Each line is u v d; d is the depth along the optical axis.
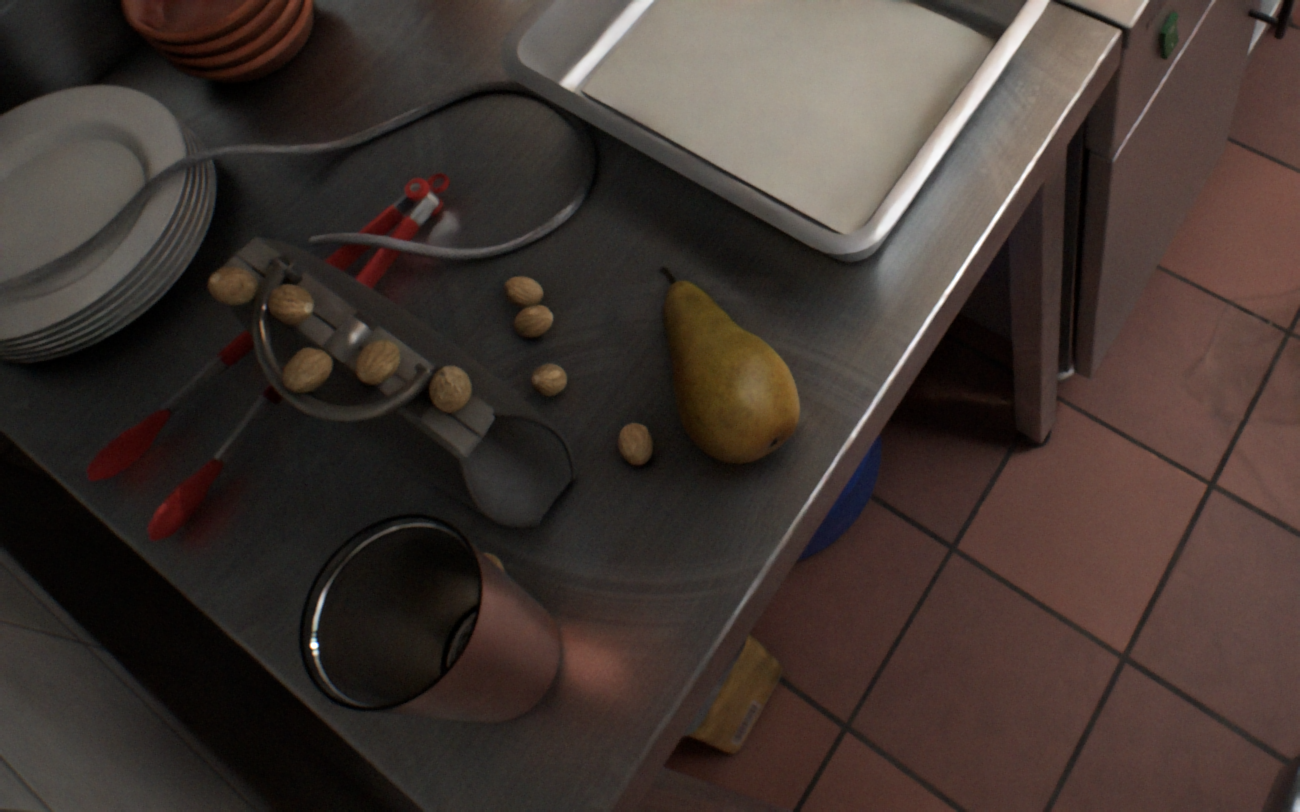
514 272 0.836
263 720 0.928
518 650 0.625
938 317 0.795
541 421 0.678
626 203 0.857
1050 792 1.417
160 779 0.693
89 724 0.696
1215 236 1.780
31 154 0.879
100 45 0.955
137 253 0.810
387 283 0.841
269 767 0.839
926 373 1.709
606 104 0.899
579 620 0.707
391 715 0.689
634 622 0.703
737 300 0.808
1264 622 1.493
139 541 0.758
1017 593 1.539
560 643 0.696
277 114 0.931
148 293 0.826
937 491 1.618
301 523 0.754
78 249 0.823
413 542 0.619
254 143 0.918
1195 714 1.446
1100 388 1.673
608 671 0.690
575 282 0.827
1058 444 1.637
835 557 1.585
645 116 0.890
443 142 0.901
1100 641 1.500
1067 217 1.199
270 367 0.654
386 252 0.831
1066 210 1.189
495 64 0.937
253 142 0.919
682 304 0.760
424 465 0.661
